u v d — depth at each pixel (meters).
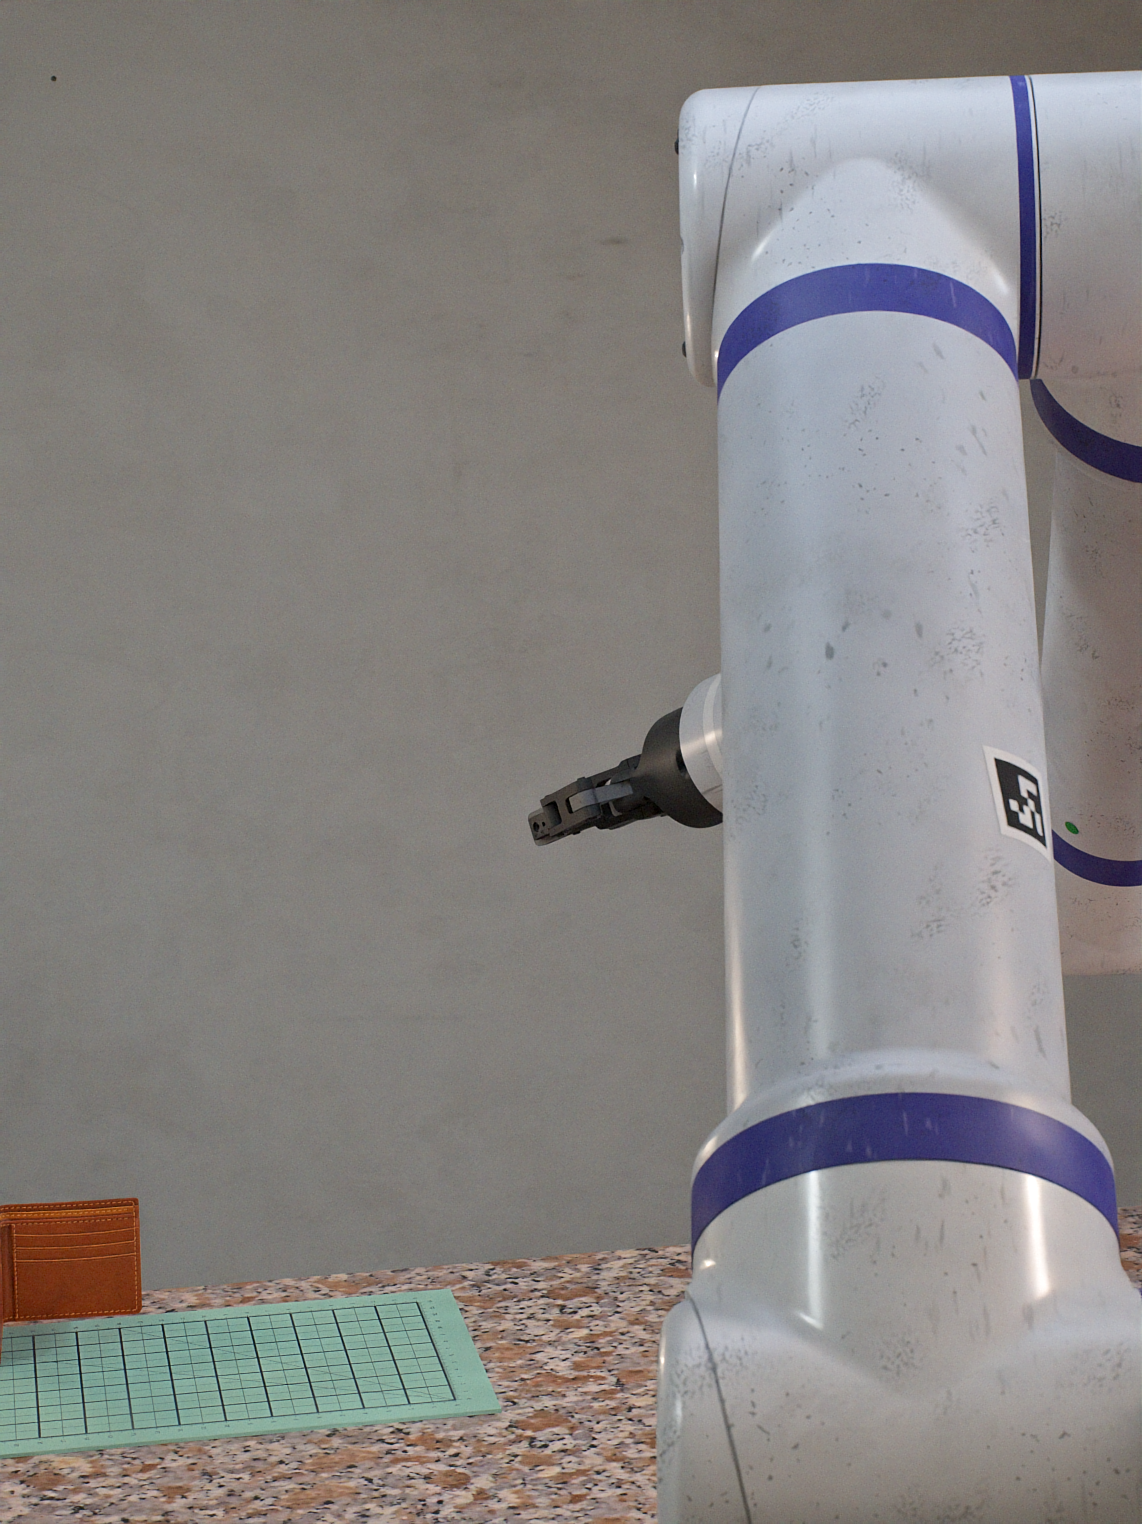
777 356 1.571
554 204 3.188
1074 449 1.734
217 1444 2.032
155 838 3.205
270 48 3.116
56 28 3.077
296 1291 2.291
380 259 3.164
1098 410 1.698
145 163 3.110
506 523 3.224
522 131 3.172
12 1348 2.198
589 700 3.266
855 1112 1.337
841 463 1.522
